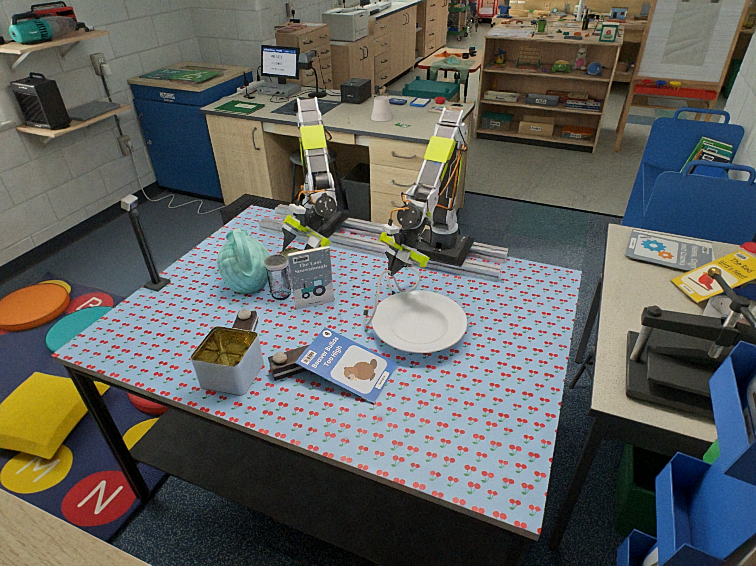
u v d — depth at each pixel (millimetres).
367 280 1642
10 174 2825
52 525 510
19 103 2713
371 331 1439
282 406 1220
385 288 1606
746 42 5608
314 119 1539
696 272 1620
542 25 4270
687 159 2534
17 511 523
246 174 3311
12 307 2645
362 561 1633
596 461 1924
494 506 1006
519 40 4488
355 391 1234
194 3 3728
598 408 1227
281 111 3068
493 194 3795
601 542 1674
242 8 3604
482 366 1321
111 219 3513
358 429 1162
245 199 2687
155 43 3537
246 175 3315
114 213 3526
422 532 1477
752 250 1727
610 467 1902
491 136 4705
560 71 4282
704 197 1950
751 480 622
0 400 2195
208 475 1636
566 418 2090
